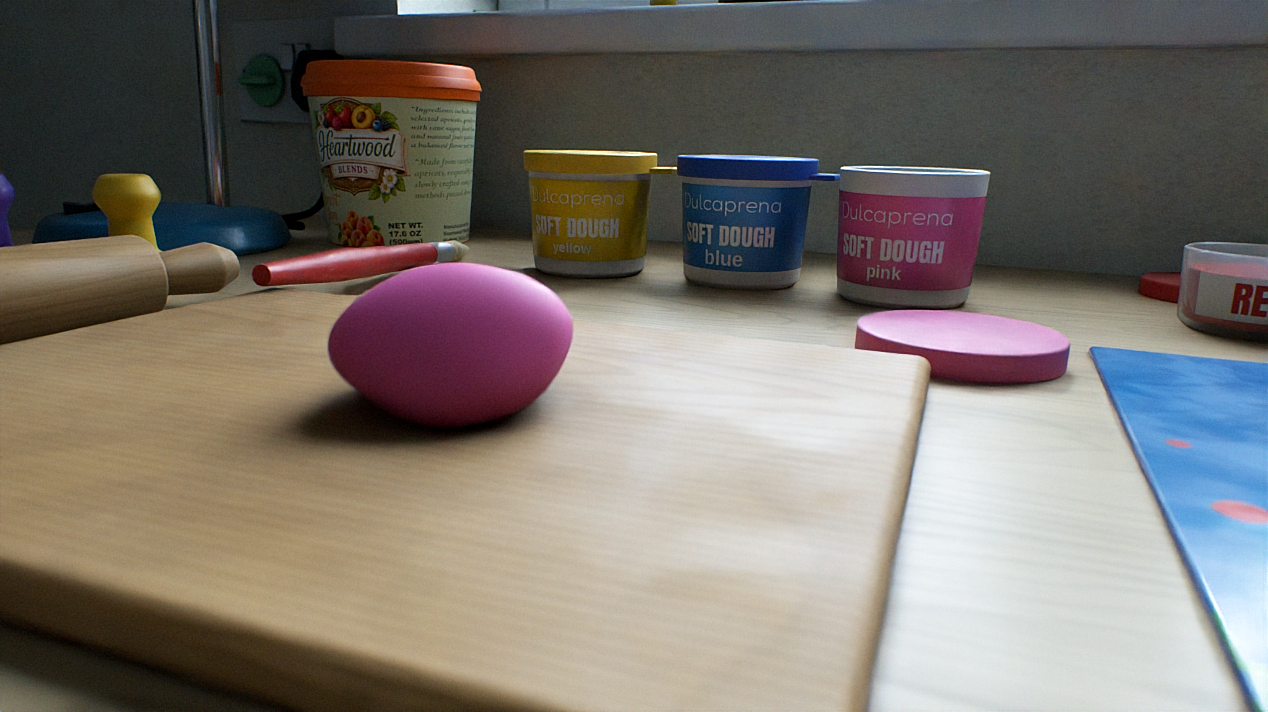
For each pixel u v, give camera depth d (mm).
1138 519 182
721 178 418
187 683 122
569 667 108
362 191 538
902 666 130
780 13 549
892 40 527
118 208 395
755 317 373
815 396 222
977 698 123
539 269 473
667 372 240
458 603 121
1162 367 294
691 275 449
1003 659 132
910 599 148
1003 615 144
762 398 219
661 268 500
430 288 192
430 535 141
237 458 172
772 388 228
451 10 761
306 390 216
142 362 238
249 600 121
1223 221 511
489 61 675
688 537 143
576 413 204
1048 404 260
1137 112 515
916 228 383
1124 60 512
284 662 112
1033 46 502
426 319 188
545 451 179
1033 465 211
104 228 474
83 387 215
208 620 117
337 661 110
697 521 149
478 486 161
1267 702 118
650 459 176
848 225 404
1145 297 444
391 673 107
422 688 105
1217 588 149
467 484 162
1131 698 123
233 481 161
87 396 208
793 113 594
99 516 145
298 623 116
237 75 764
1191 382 277
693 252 443
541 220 458
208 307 310
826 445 187
